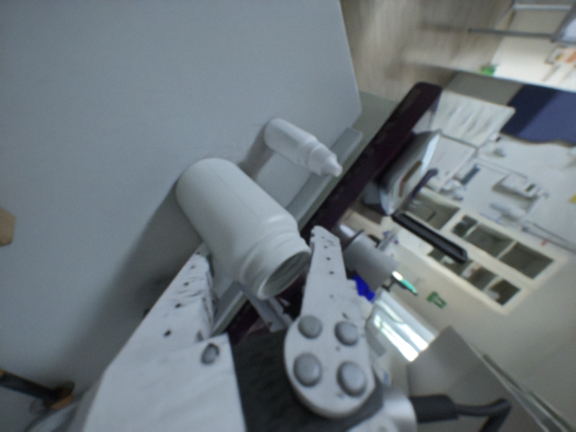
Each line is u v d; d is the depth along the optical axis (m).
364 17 1.094
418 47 1.622
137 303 0.153
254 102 0.117
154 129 0.092
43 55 0.062
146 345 0.053
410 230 0.419
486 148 2.304
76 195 0.088
